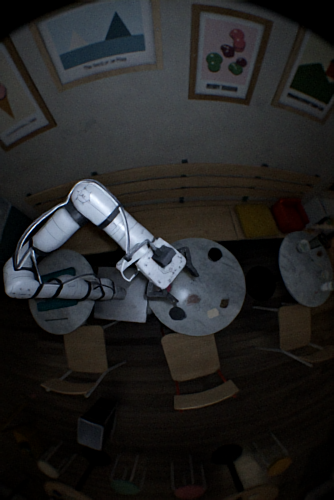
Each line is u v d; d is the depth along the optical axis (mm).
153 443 1148
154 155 884
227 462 896
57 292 431
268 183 1050
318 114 405
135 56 287
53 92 360
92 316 1586
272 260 1642
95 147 754
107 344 1499
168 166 920
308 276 841
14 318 1601
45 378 1388
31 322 1582
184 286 876
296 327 1024
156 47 251
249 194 1213
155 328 1526
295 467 738
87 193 265
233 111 560
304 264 865
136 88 446
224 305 803
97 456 1045
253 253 1677
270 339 1413
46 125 505
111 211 301
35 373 1402
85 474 730
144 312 973
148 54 284
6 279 289
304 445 874
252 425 1133
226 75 363
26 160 679
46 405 1279
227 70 337
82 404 1305
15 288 295
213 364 1009
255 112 539
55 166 810
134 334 1518
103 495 785
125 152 833
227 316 819
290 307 1074
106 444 1140
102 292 661
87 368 1035
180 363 1027
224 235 1267
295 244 906
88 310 864
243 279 867
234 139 748
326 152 652
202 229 1289
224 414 1219
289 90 346
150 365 1427
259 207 1278
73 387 760
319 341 1328
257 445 1022
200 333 804
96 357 1059
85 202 272
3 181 751
